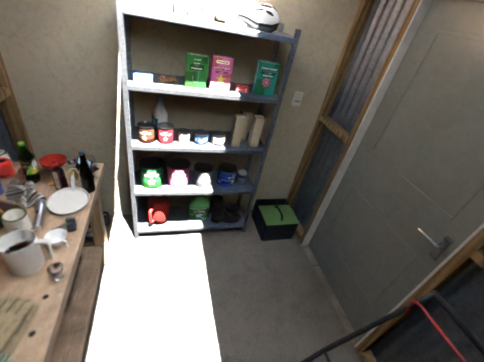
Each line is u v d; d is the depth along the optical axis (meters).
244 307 1.879
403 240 1.503
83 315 1.416
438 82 1.310
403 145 1.503
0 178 1.274
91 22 1.460
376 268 1.692
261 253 2.314
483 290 1.154
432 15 1.339
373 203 1.719
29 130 1.731
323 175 2.310
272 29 1.503
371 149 1.731
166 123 1.762
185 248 2.203
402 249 1.509
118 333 1.591
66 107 1.701
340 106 2.085
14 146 1.756
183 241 2.259
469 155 1.178
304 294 2.058
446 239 1.270
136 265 1.987
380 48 1.698
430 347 1.381
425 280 1.312
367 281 1.766
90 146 1.904
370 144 1.744
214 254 2.210
